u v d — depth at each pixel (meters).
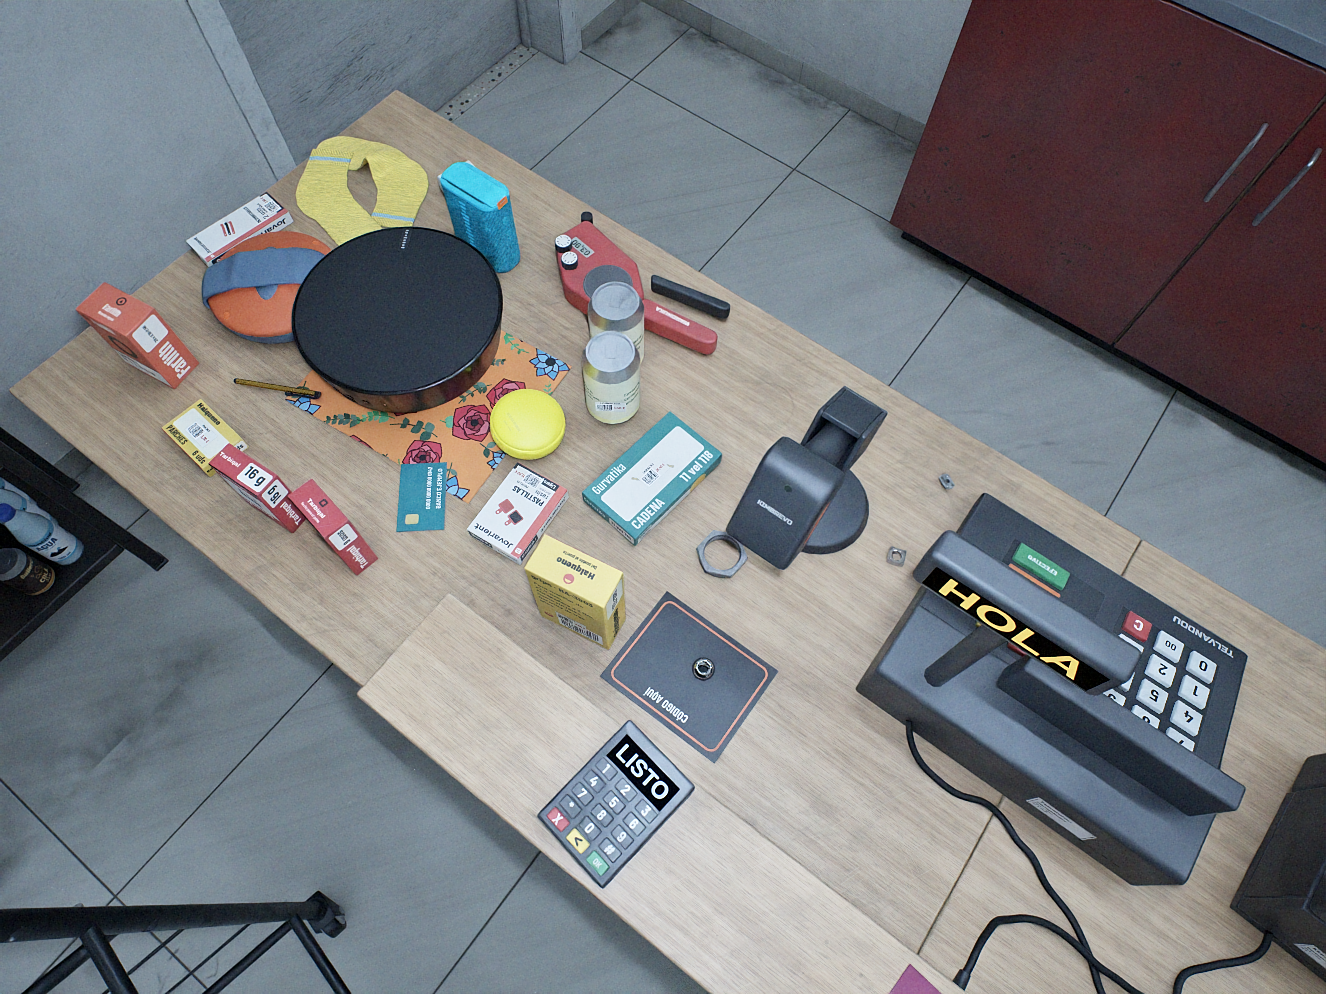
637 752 0.696
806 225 2.382
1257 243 1.711
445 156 1.213
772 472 0.709
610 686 0.899
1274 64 1.467
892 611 0.944
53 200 1.597
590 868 0.668
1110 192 1.822
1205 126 1.609
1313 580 1.970
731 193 2.425
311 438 1.015
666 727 0.883
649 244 1.155
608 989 1.580
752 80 2.623
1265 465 2.097
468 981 1.579
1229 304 1.845
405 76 2.343
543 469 1.006
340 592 0.935
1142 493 2.053
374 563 0.950
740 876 0.689
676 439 1.003
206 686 1.794
